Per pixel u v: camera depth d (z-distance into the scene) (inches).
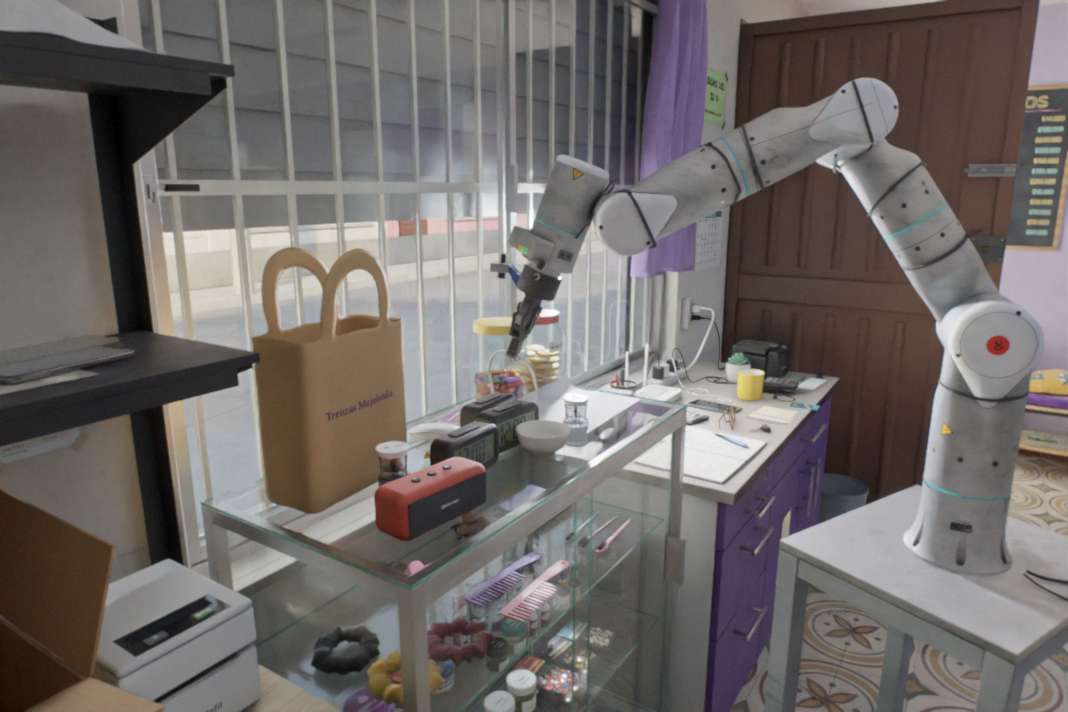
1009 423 41.86
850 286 113.33
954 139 102.22
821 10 146.06
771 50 113.43
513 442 51.69
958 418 42.86
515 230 50.35
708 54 105.34
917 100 103.79
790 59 112.15
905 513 51.82
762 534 77.65
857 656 88.92
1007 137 98.26
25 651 29.04
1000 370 40.73
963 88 100.32
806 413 85.86
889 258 109.94
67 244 36.27
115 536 40.25
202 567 47.66
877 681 84.32
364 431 44.06
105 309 38.26
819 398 92.03
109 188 36.46
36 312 35.46
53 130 35.05
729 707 75.33
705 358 121.12
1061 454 139.99
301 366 39.18
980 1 96.90
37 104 34.31
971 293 44.13
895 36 103.42
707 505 65.30
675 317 107.67
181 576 36.94
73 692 25.25
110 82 26.19
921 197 43.53
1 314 34.18
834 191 112.41
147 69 27.25
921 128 103.91
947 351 43.19
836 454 120.16
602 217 43.73
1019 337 40.01
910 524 50.10
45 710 24.28
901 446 114.24
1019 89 96.46
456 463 41.61
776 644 49.42
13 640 29.56
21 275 34.69
